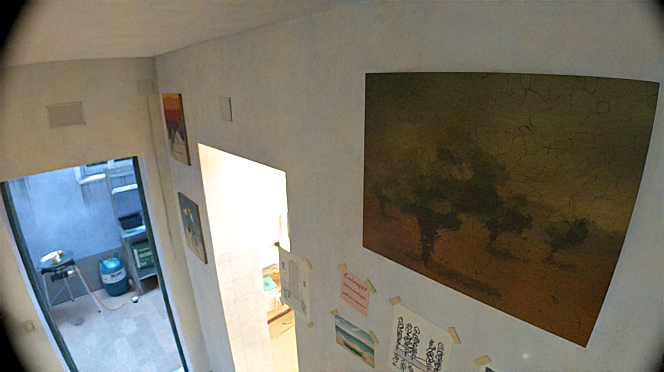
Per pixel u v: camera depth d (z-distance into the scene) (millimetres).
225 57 1253
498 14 527
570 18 450
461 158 622
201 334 2634
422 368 850
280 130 1085
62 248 3538
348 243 959
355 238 931
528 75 501
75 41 1022
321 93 896
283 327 2470
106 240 3902
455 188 646
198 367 2675
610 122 432
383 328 931
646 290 447
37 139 1587
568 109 470
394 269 846
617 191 444
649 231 433
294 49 938
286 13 839
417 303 814
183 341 2581
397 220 776
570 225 504
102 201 3782
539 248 550
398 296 855
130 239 4121
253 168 2255
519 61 522
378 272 893
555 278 539
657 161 409
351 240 946
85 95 1720
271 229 2918
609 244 465
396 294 861
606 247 469
